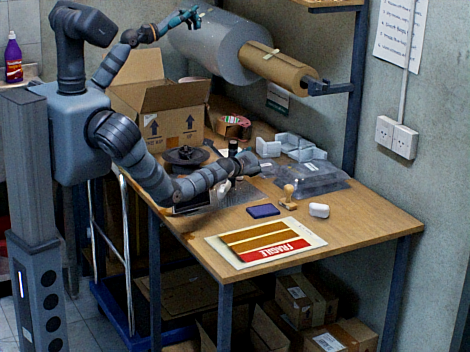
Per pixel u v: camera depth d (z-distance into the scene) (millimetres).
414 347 2382
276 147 2658
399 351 2459
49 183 1852
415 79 2187
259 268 1972
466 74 1994
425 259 2273
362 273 2590
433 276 2249
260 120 3019
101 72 2281
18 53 3108
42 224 1875
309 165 2458
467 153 2040
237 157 2293
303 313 2495
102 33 1786
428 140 2179
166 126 2640
